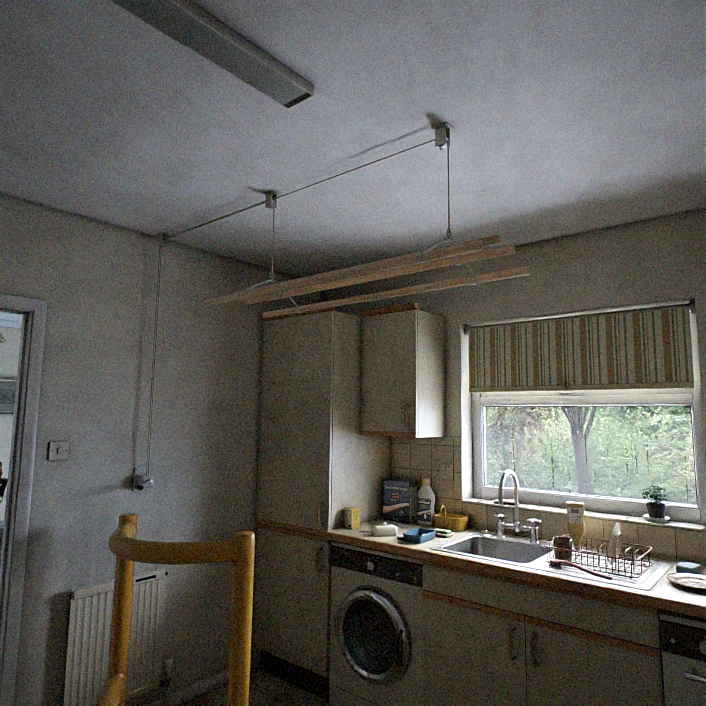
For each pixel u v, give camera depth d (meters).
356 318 3.270
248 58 1.417
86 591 2.483
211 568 3.076
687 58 1.449
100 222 2.723
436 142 1.798
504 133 1.841
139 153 2.010
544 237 2.892
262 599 3.226
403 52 1.437
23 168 2.144
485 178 2.188
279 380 3.331
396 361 3.094
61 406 2.517
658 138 1.862
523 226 2.730
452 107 1.690
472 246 1.493
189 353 3.066
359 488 3.177
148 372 2.865
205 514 3.071
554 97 1.631
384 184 2.255
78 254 2.627
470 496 3.161
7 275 2.383
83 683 2.451
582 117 1.738
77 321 2.601
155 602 2.743
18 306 2.399
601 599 2.045
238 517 3.246
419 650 2.539
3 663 2.262
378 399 3.149
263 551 3.264
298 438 3.173
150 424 2.853
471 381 3.174
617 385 2.656
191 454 3.029
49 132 1.867
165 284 2.980
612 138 1.866
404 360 3.059
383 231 2.826
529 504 2.955
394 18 1.315
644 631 1.946
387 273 1.959
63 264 2.570
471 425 3.233
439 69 1.506
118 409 2.725
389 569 2.688
